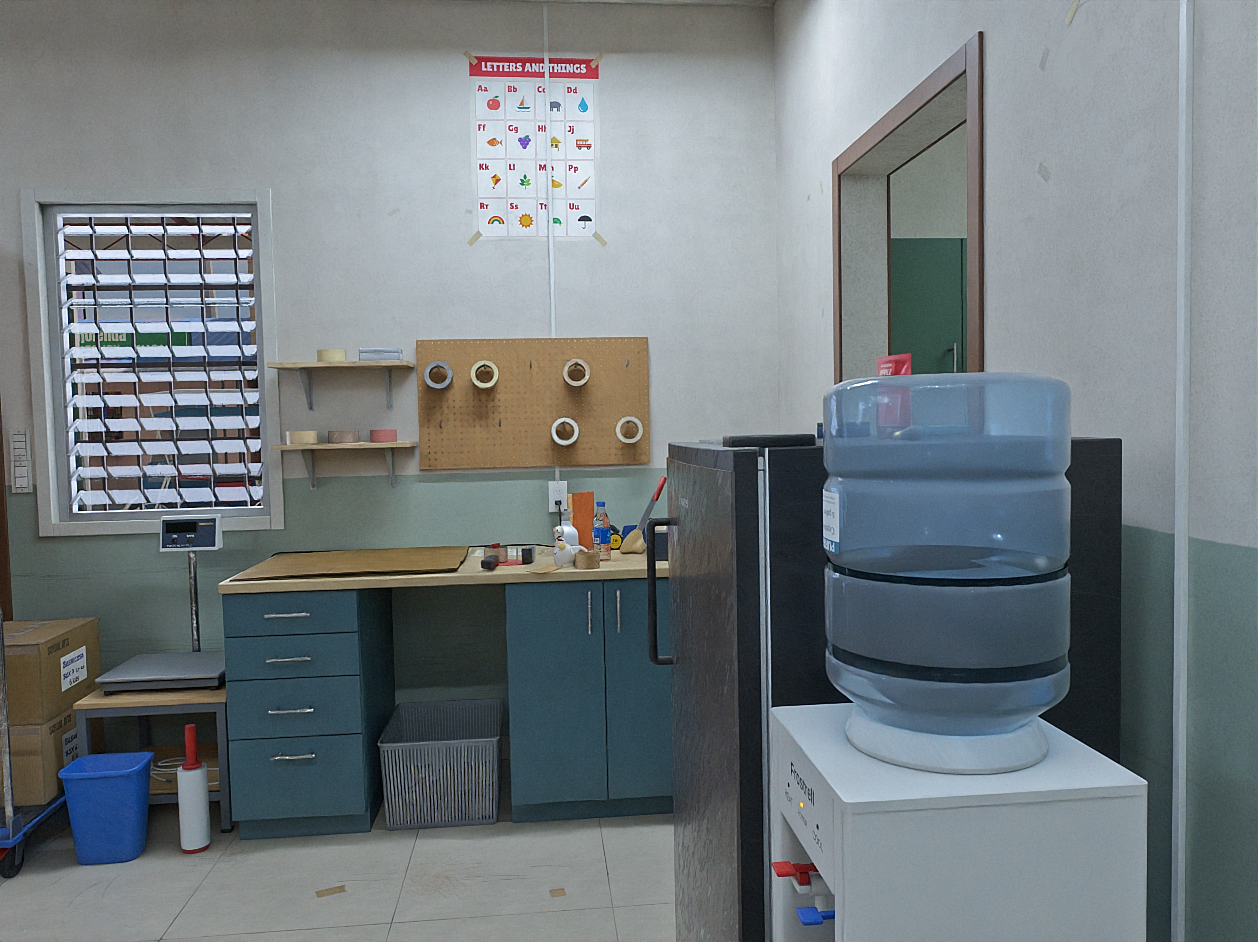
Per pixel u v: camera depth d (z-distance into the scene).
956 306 3.533
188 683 3.164
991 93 1.979
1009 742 1.005
